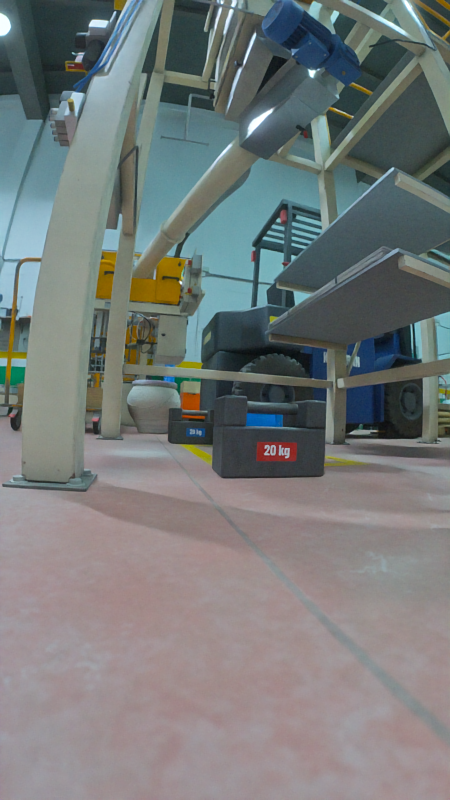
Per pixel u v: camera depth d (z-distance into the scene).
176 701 0.090
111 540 0.245
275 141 1.245
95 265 0.462
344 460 0.883
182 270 2.970
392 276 0.811
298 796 0.051
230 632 0.135
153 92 1.431
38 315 0.407
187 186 6.645
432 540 0.243
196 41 4.512
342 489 0.483
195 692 0.095
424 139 1.469
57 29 3.811
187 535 0.271
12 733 0.062
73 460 0.416
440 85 0.759
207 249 6.723
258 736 0.074
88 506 0.335
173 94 6.006
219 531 0.286
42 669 0.095
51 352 0.411
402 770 0.054
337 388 1.641
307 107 1.020
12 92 5.189
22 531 0.236
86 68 0.454
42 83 4.885
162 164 6.506
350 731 0.073
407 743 0.063
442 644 0.109
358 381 1.464
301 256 1.282
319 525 0.306
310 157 7.557
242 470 0.570
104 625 0.132
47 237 0.410
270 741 0.072
